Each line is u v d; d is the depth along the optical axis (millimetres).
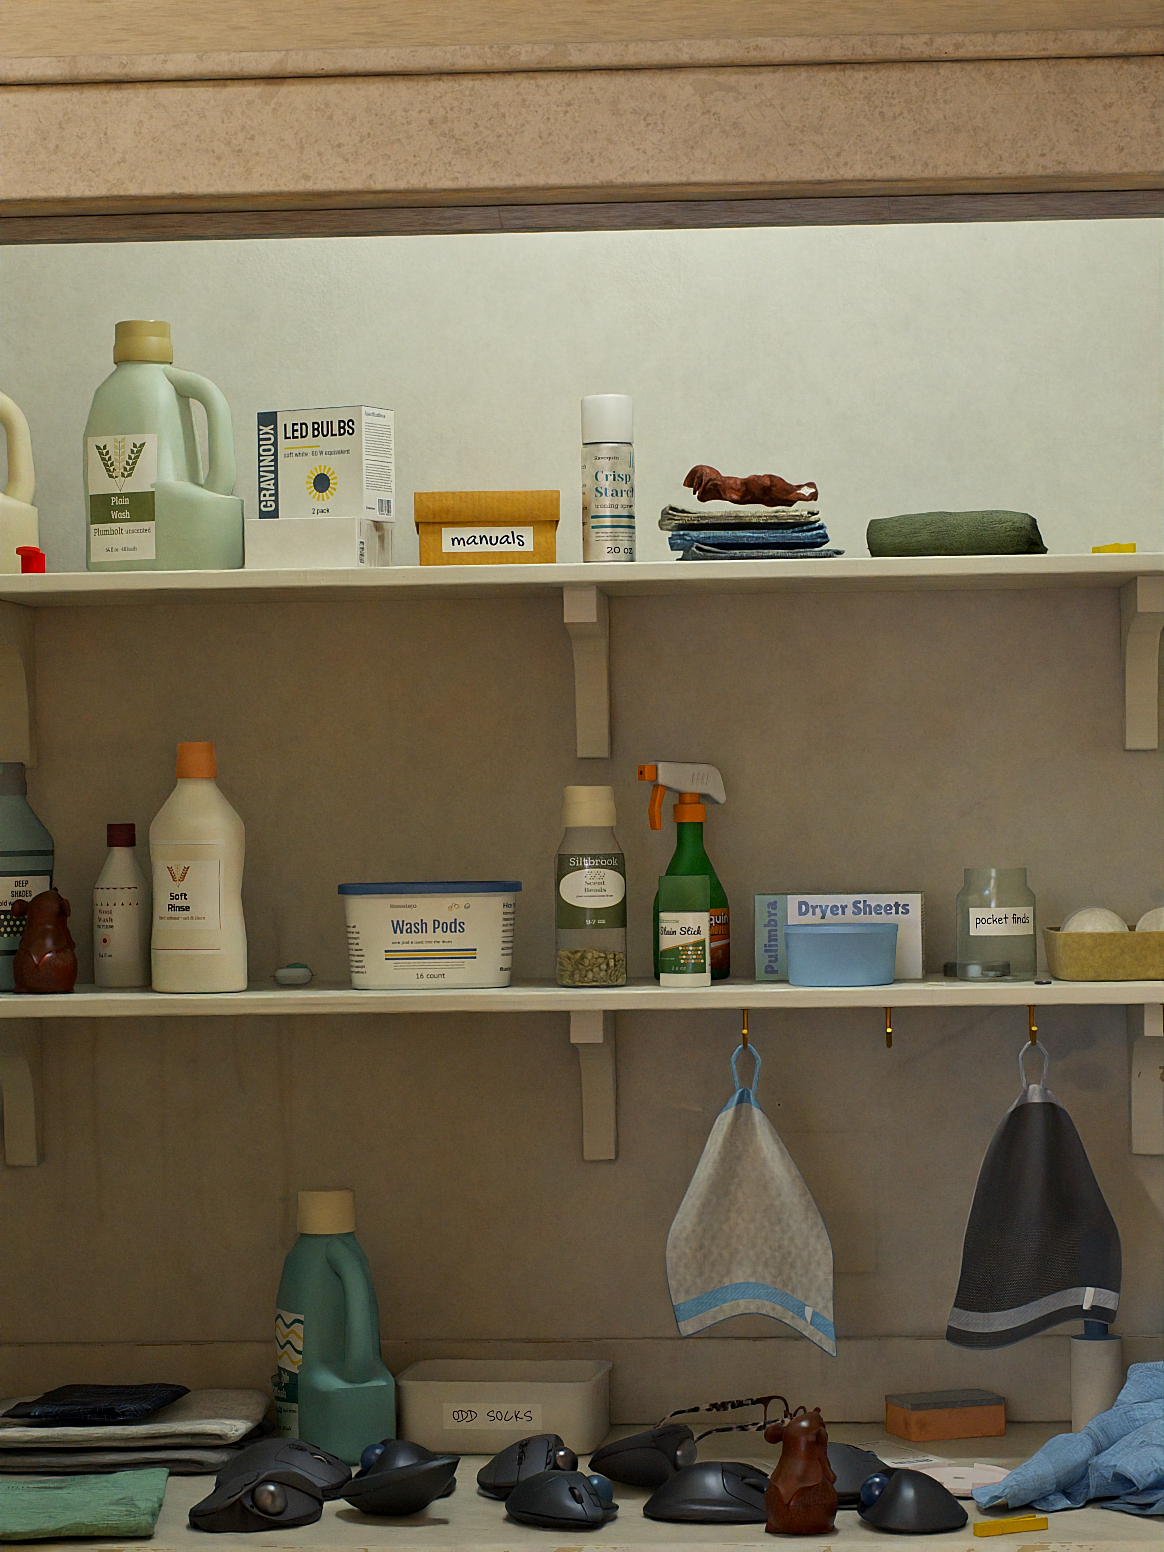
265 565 4000
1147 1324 4208
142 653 4267
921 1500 3592
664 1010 4236
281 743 4259
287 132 3252
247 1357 4242
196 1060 4265
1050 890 4213
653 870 4236
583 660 4174
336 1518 3703
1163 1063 4146
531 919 4244
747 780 4231
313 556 3992
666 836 4236
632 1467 3785
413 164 3246
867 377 4223
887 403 4222
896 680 4221
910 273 4220
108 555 4100
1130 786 4208
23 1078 4216
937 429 4219
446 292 4248
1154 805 4206
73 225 3329
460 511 3990
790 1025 4228
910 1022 4221
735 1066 3928
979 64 3220
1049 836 4213
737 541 4003
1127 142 3213
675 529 4104
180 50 3277
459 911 4021
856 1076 4225
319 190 3251
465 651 4248
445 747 4249
